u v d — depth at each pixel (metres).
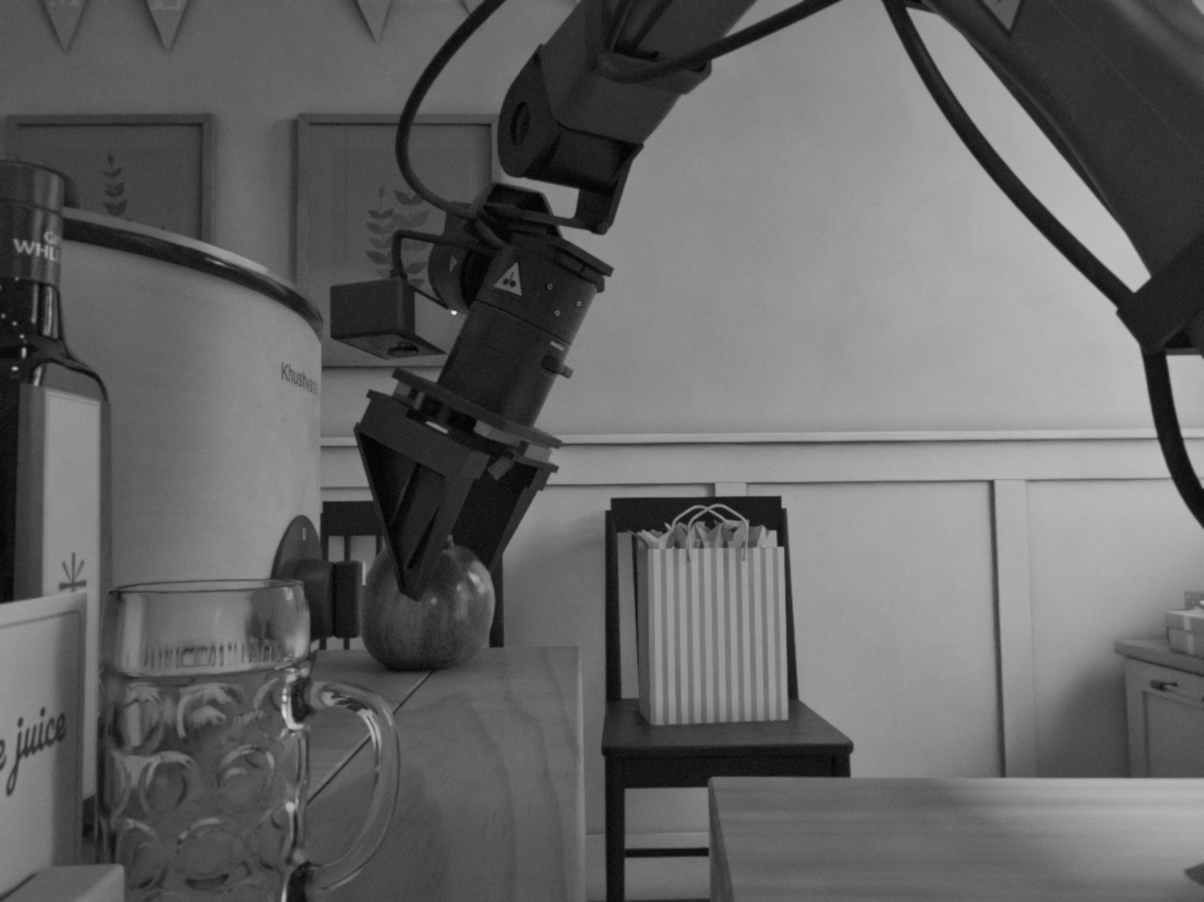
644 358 2.230
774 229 2.257
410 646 0.535
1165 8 0.262
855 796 0.351
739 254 2.251
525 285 0.539
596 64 0.460
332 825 0.274
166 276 0.330
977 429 2.238
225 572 0.349
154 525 0.322
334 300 0.569
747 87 2.278
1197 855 0.287
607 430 2.217
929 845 0.299
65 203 0.417
